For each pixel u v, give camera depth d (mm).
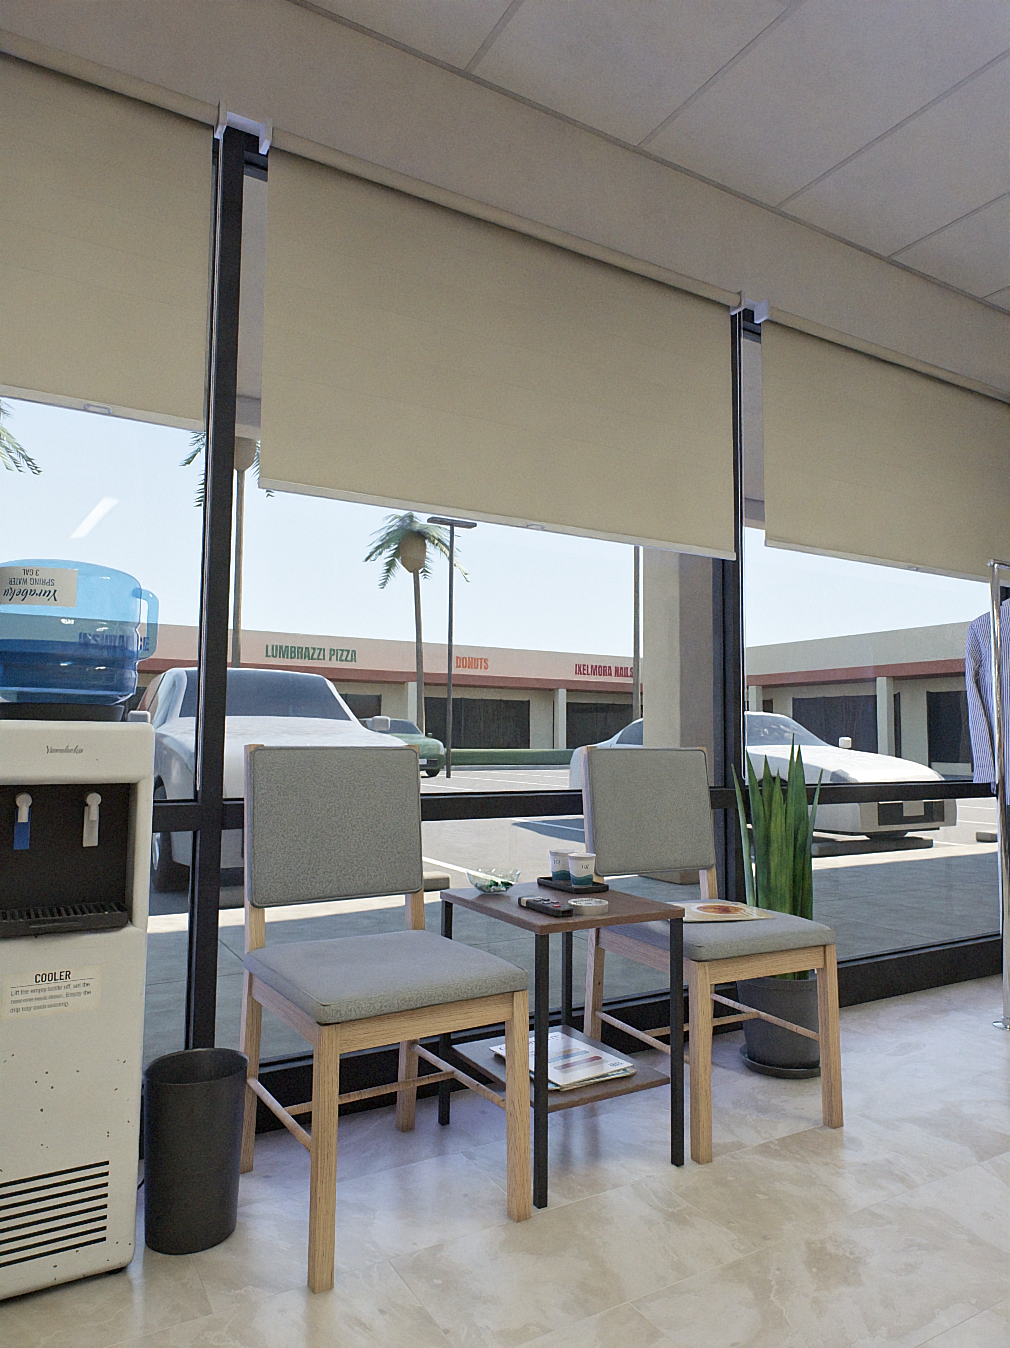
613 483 2672
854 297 3317
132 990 1561
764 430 3023
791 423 3094
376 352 2301
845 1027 2909
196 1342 1365
